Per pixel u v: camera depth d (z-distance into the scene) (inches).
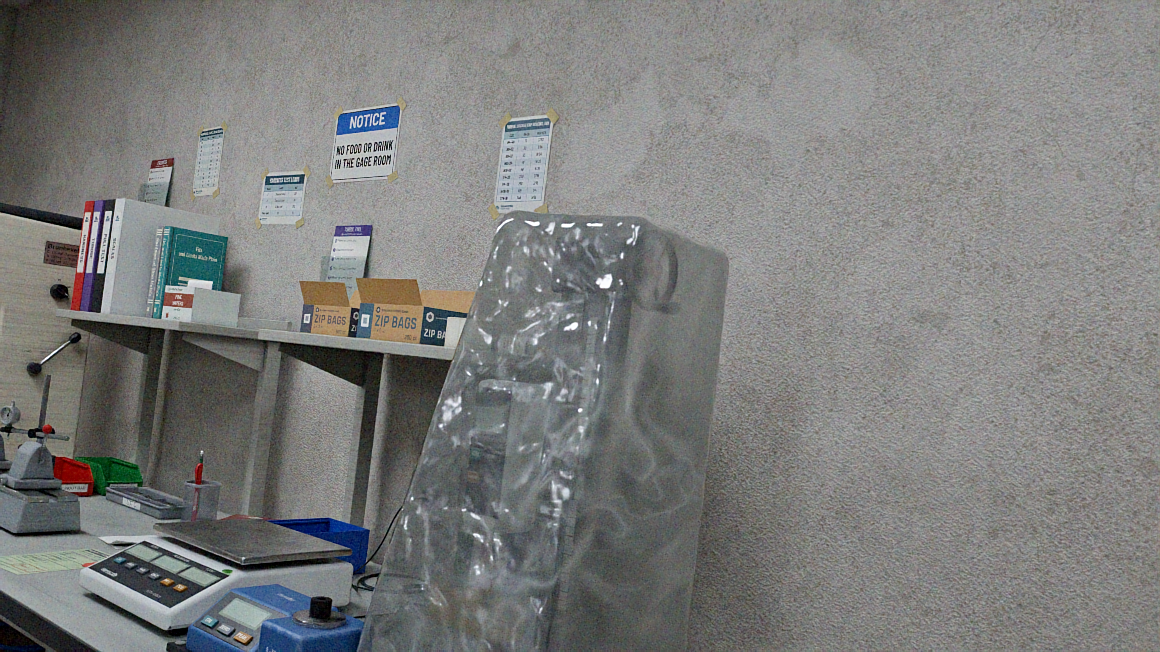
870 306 57.55
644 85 70.22
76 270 99.67
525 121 77.45
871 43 59.31
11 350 103.03
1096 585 48.37
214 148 108.06
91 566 62.00
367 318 71.87
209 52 111.30
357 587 71.48
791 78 62.60
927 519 54.07
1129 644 47.16
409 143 86.46
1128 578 47.51
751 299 62.72
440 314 68.94
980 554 52.07
